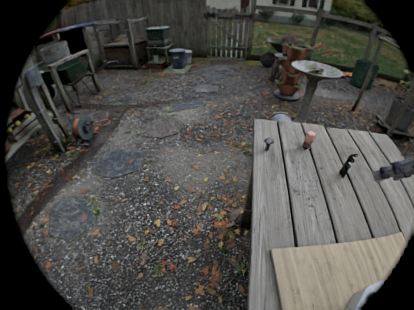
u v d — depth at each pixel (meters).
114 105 2.613
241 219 1.277
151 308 0.891
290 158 0.593
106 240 1.161
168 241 1.181
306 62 1.863
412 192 0.480
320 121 2.355
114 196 1.432
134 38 3.909
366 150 0.632
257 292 0.317
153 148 1.895
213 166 1.698
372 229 0.403
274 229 0.412
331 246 0.368
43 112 1.534
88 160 1.736
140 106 2.573
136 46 3.749
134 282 0.983
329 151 0.623
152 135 2.048
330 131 0.718
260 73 3.754
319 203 0.464
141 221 1.283
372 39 3.578
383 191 0.493
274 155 0.603
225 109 2.538
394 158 0.600
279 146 0.639
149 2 3.899
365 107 2.752
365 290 0.258
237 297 0.948
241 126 2.228
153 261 1.084
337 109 2.644
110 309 0.859
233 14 3.863
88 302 0.869
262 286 0.324
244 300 0.933
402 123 1.989
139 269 1.040
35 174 1.567
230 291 0.971
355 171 0.551
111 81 3.368
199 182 1.562
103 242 1.149
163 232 1.230
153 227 1.251
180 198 1.442
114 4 3.978
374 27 3.387
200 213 1.334
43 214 1.265
